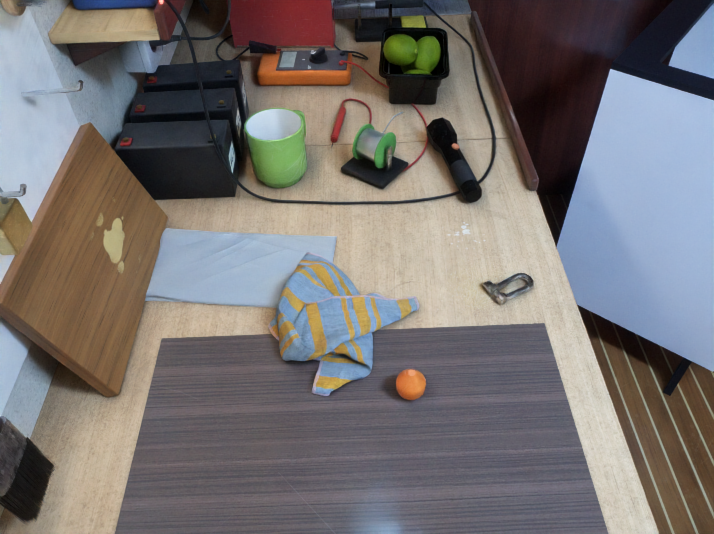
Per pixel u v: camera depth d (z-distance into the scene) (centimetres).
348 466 60.0
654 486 146.7
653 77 115.7
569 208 146.7
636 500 57.1
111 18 72.0
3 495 48.3
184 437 62.5
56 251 62.3
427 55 102.7
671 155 122.6
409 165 92.7
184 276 77.6
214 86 94.6
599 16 173.2
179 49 120.9
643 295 148.3
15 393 60.6
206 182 86.7
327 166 93.6
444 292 75.4
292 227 84.2
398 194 88.6
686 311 143.1
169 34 70.6
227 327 72.4
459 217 84.8
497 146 96.1
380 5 119.1
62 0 73.9
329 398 65.3
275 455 60.9
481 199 87.4
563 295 74.6
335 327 69.1
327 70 107.9
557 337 70.3
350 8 119.5
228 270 78.6
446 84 109.3
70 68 75.3
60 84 69.6
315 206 87.2
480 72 111.9
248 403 65.1
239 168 93.7
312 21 116.0
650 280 144.3
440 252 80.2
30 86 63.1
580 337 70.2
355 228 83.8
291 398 65.4
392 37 101.2
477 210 85.7
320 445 61.6
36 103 64.2
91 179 71.0
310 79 108.6
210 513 57.1
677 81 113.4
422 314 73.1
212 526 56.3
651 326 152.5
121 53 91.5
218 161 84.1
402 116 102.6
